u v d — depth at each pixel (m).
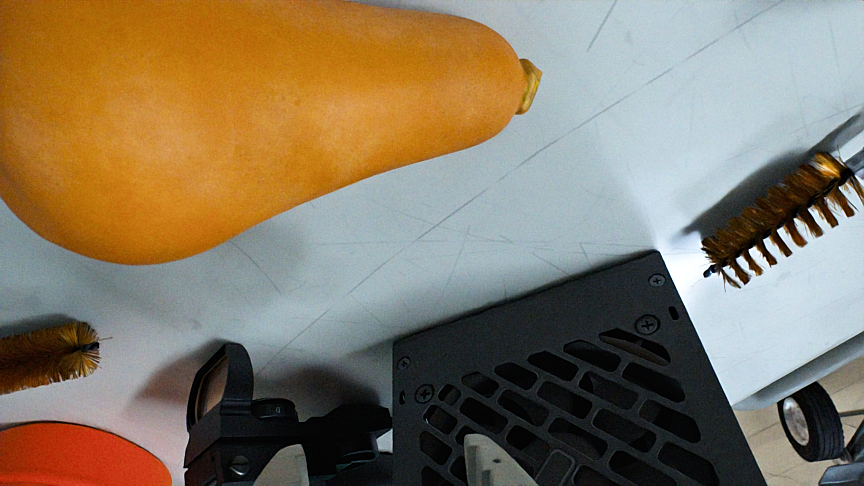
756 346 0.264
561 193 0.195
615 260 0.219
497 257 0.214
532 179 0.190
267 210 0.125
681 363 0.182
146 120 0.099
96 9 0.096
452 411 0.206
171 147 0.102
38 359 0.216
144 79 0.097
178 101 0.101
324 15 0.120
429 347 0.230
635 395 0.193
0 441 0.264
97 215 0.105
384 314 0.233
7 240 0.194
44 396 0.258
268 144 0.113
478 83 0.133
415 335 0.238
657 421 0.197
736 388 0.288
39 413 0.267
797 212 0.191
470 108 0.135
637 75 0.166
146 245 0.115
